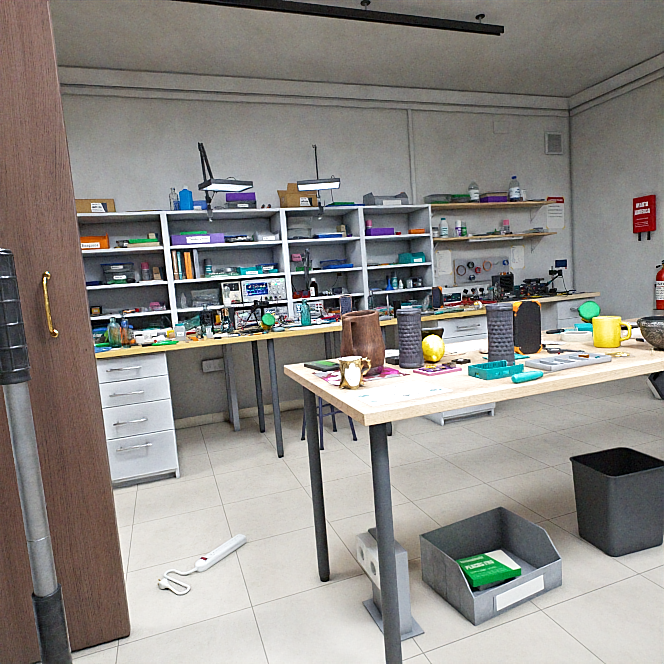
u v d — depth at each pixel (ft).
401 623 4.552
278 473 8.707
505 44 11.045
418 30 10.097
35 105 4.233
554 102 14.940
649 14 10.179
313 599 5.195
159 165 11.453
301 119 12.493
